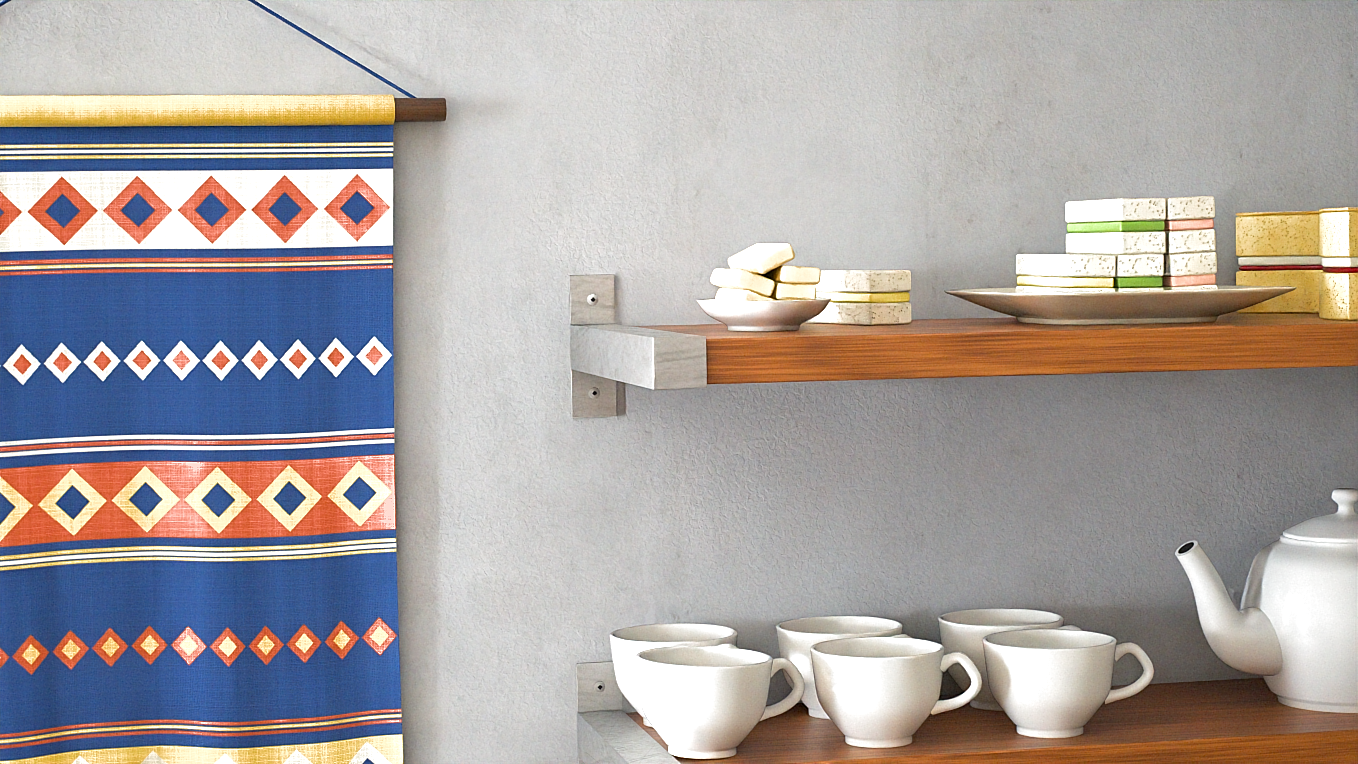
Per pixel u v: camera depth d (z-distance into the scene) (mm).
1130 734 1672
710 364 1496
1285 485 1883
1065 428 1845
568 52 1755
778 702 1644
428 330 1743
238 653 1713
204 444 1701
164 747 1714
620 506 1778
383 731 1744
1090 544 1853
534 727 1772
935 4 1809
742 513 1797
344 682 1736
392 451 1730
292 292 1710
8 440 1674
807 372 1509
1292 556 1741
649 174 1771
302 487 1720
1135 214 1636
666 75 1770
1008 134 1825
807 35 1790
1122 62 1841
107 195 1681
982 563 1836
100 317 1685
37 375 1677
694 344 1491
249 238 1701
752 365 1501
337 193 1713
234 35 1707
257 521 1714
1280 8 1864
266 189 1701
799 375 1508
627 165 1767
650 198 1772
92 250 1681
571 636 1775
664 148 1772
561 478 1768
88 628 1696
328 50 1720
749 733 1696
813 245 1798
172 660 1711
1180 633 1871
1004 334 1533
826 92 1795
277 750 1726
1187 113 1853
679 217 1777
